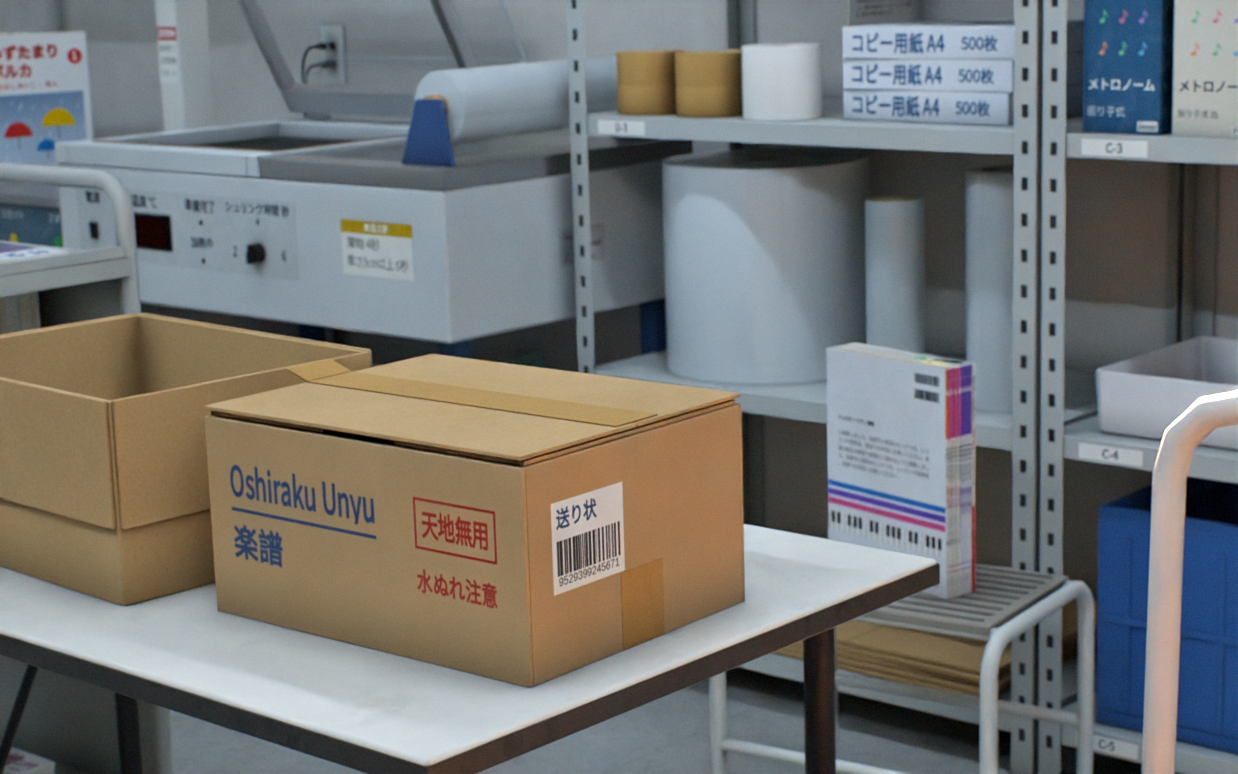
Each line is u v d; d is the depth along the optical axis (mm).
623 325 4328
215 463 1805
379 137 4389
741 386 3614
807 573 1889
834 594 1827
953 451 2946
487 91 3622
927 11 3757
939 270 3826
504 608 1624
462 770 1509
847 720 3610
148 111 5203
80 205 4213
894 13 3696
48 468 1896
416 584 1679
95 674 1725
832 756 1970
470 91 3595
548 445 1620
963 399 2943
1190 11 2979
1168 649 1780
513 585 1614
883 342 3464
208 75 4563
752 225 3581
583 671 1655
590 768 3437
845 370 3068
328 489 1724
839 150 3823
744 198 3577
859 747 3489
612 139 3984
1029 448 3231
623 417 1701
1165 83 3032
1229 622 3100
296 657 1710
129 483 1839
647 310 4040
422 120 3616
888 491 3034
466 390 1822
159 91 5164
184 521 1888
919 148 3275
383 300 3696
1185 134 3013
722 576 1788
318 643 1742
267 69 4899
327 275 3779
